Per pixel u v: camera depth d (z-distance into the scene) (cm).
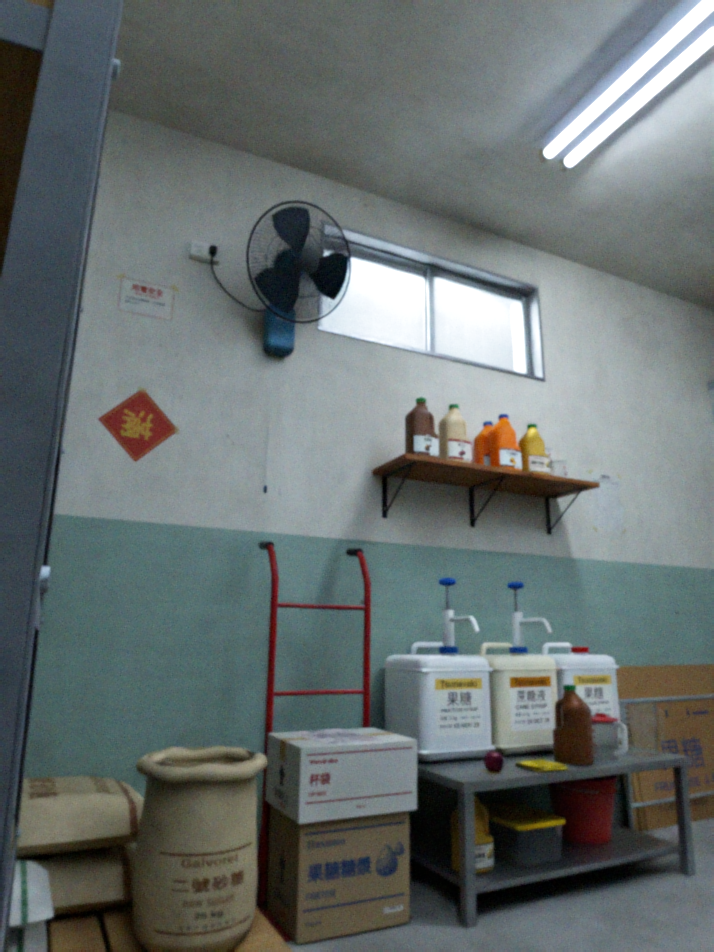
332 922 173.0
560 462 281.2
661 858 238.5
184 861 135.7
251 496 243.5
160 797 141.1
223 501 238.4
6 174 54.0
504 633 279.6
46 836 151.3
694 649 328.8
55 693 200.9
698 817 289.0
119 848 171.0
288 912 175.0
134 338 237.2
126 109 253.0
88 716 203.5
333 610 247.7
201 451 238.9
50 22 38.9
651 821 276.9
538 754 235.6
